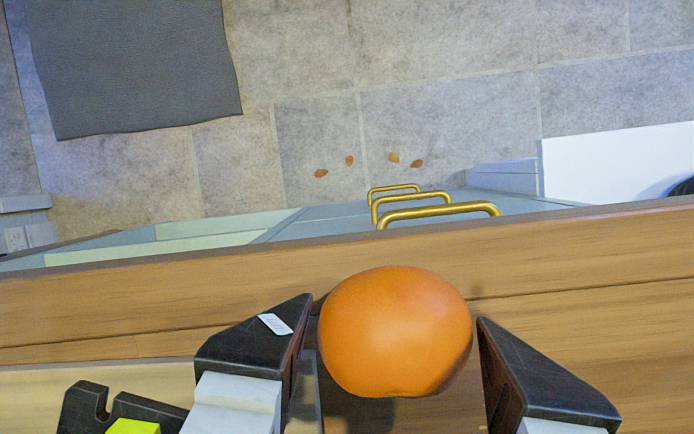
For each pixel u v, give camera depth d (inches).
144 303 10.42
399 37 42.95
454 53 42.94
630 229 9.72
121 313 10.48
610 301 9.96
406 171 44.68
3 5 44.10
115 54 43.97
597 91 42.87
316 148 44.74
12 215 42.31
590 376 10.22
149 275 10.32
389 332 6.16
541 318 10.08
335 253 10.07
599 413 4.74
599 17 41.95
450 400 10.44
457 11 42.40
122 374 10.13
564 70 42.74
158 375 10.10
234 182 45.56
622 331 10.04
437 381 6.41
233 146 45.06
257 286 10.25
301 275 10.17
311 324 10.33
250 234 26.76
